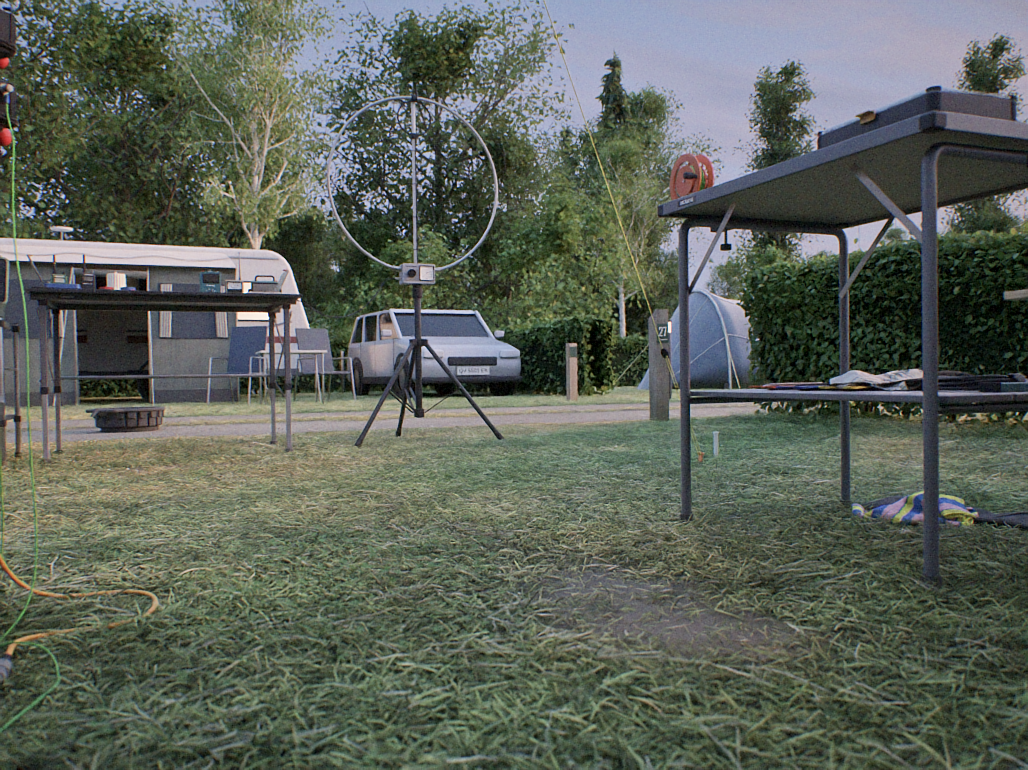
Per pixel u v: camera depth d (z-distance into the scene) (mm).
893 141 1356
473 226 32078
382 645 1077
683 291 1949
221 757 768
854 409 5424
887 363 4990
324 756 776
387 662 1045
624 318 45119
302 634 1165
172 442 4650
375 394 16436
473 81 32467
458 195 34502
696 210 1961
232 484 2785
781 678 927
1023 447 3605
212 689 932
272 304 4300
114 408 6095
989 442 3875
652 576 1469
